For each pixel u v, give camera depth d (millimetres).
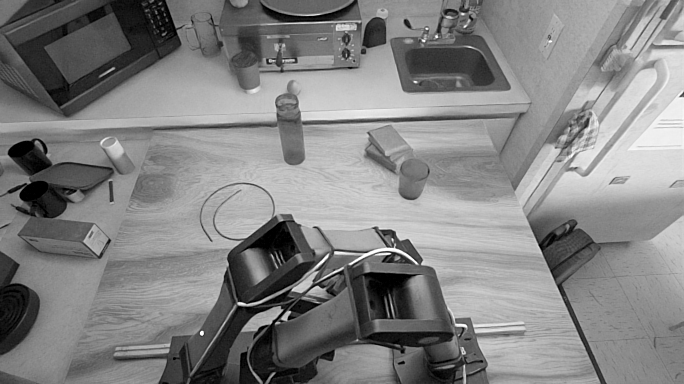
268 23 1230
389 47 1494
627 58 970
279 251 534
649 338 1676
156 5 1316
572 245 1512
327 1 1323
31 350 894
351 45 1309
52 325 931
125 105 1268
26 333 906
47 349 895
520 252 956
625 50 925
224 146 1193
